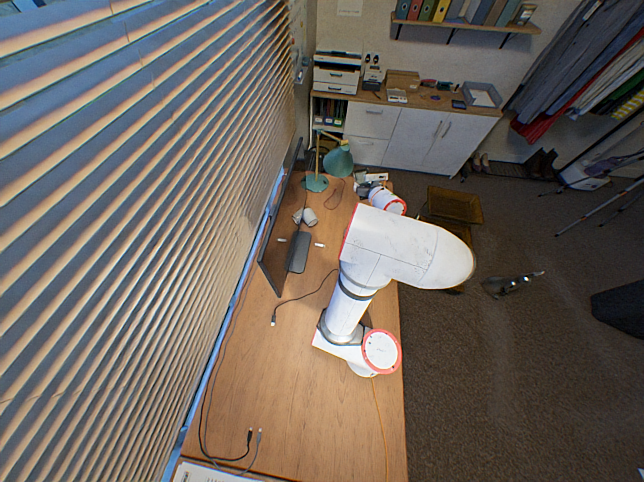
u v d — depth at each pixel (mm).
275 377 737
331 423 676
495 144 2459
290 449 641
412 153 2209
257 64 783
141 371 443
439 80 2041
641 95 1584
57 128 274
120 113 321
